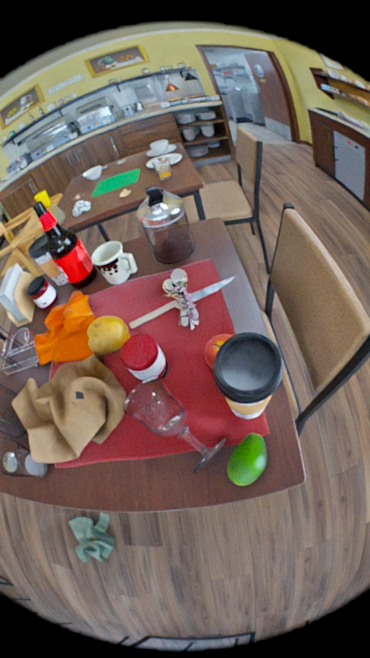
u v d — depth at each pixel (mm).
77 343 587
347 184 1736
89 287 685
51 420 500
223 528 890
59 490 416
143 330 567
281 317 1359
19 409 477
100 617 510
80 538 937
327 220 1683
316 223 1684
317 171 2141
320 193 1894
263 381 301
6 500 1097
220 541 855
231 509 934
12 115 1521
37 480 434
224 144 2468
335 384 468
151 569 812
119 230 2141
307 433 1028
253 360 317
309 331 542
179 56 1362
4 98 1015
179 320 545
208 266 620
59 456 445
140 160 1169
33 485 428
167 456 421
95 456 444
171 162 1023
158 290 616
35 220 1161
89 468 434
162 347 535
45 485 425
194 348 517
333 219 1679
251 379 306
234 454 357
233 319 531
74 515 1026
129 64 1406
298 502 870
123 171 1125
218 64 2780
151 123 1964
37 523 1003
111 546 856
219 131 2378
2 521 998
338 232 1595
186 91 2003
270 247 1640
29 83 1026
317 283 471
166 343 537
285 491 917
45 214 502
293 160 2348
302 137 2575
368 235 1524
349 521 713
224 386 305
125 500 390
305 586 537
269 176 2174
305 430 1038
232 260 615
